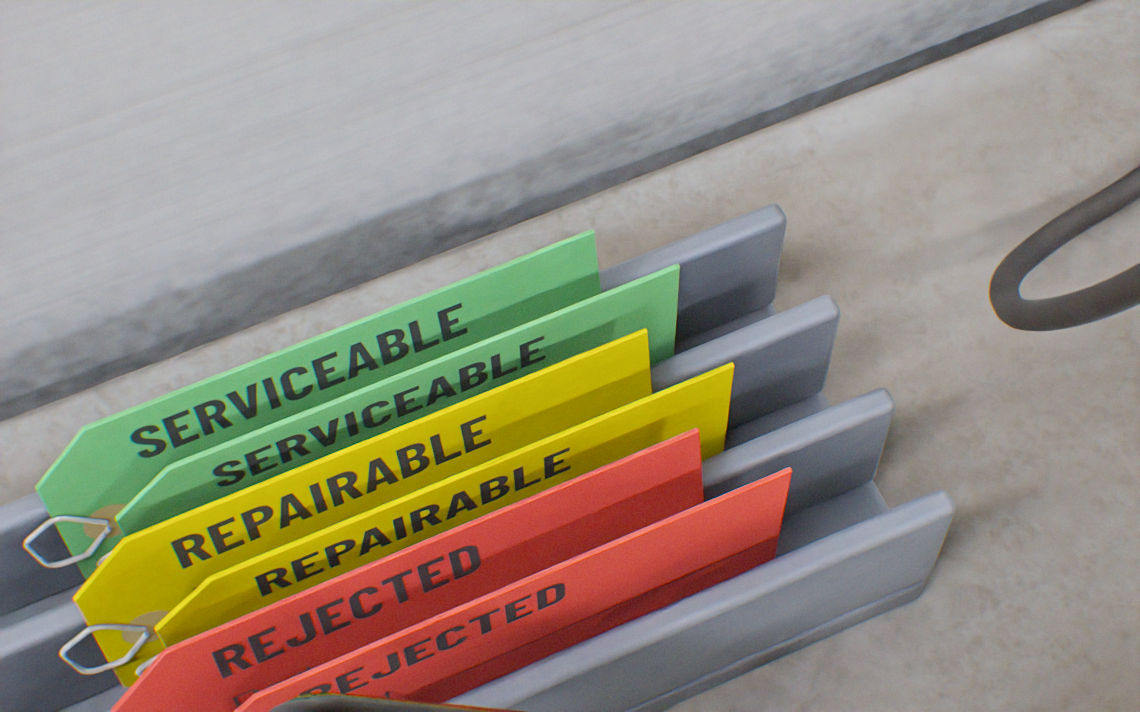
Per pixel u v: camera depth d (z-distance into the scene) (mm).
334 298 476
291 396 398
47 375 479
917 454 454
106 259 449
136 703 367
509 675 378
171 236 452
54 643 387
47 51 384
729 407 432
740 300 449
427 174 475
